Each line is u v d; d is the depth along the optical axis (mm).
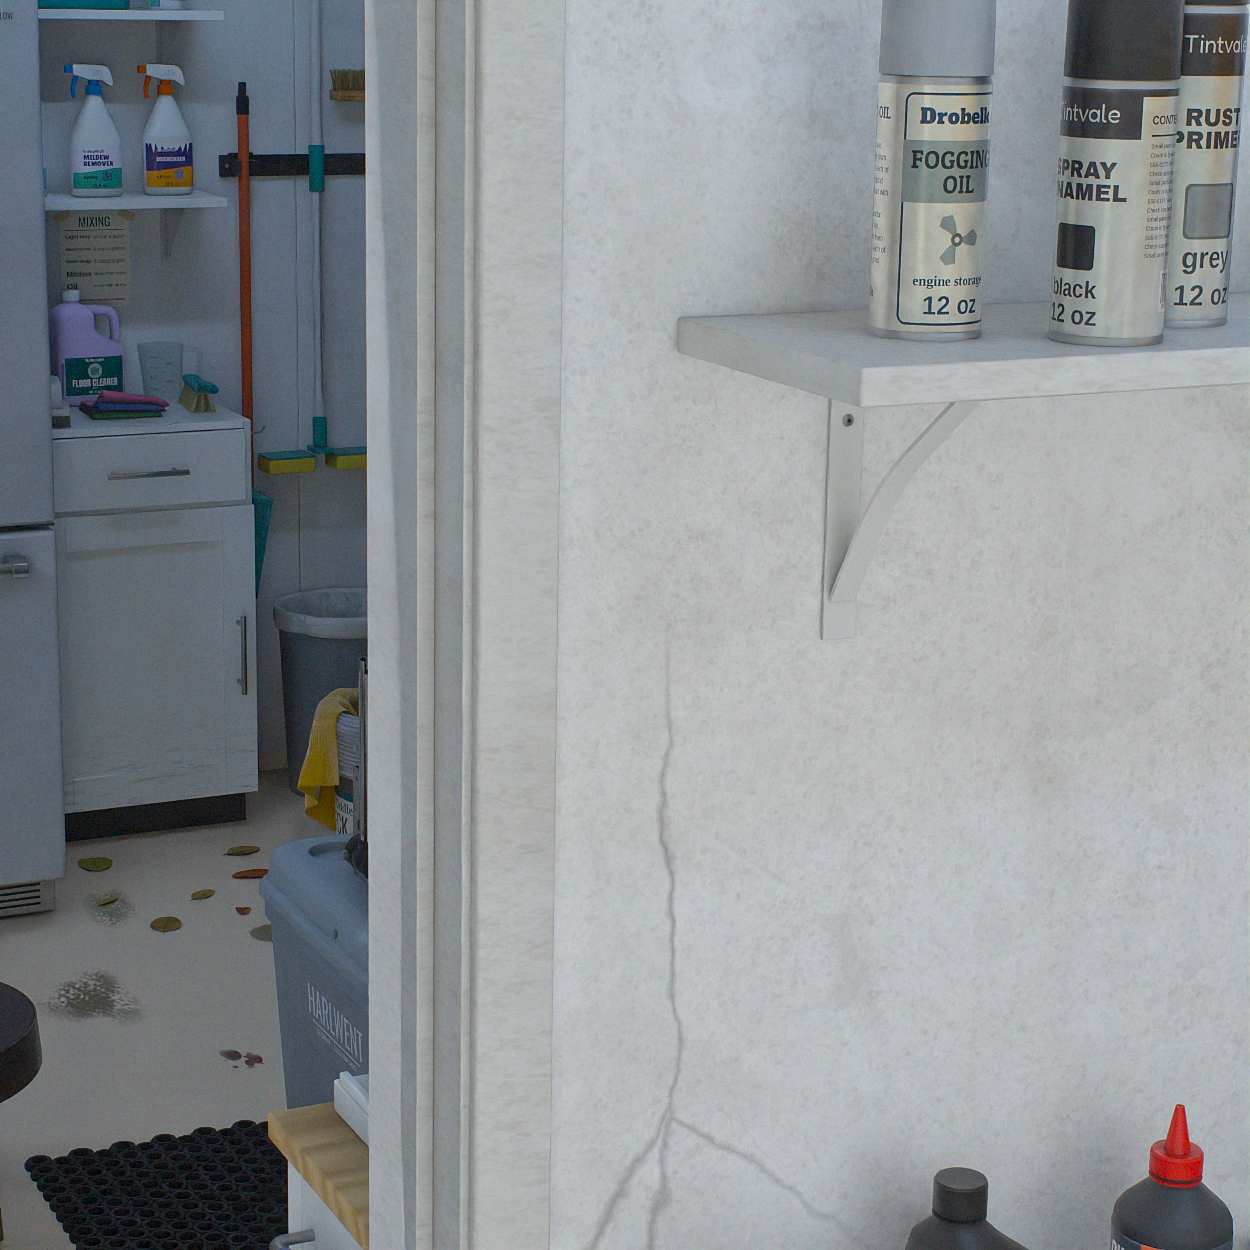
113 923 5363
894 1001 1860
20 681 5202
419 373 1657
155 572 5739
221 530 5773
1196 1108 1999
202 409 5831
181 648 5801
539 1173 1752
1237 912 1974
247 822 5992
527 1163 1746
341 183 6137
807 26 1669
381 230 1723
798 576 1753
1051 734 1868
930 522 1787
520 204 1599
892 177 1576
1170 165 1570
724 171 1667
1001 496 1807
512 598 1654
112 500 5657
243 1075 4658
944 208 1570
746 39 1654
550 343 1627
